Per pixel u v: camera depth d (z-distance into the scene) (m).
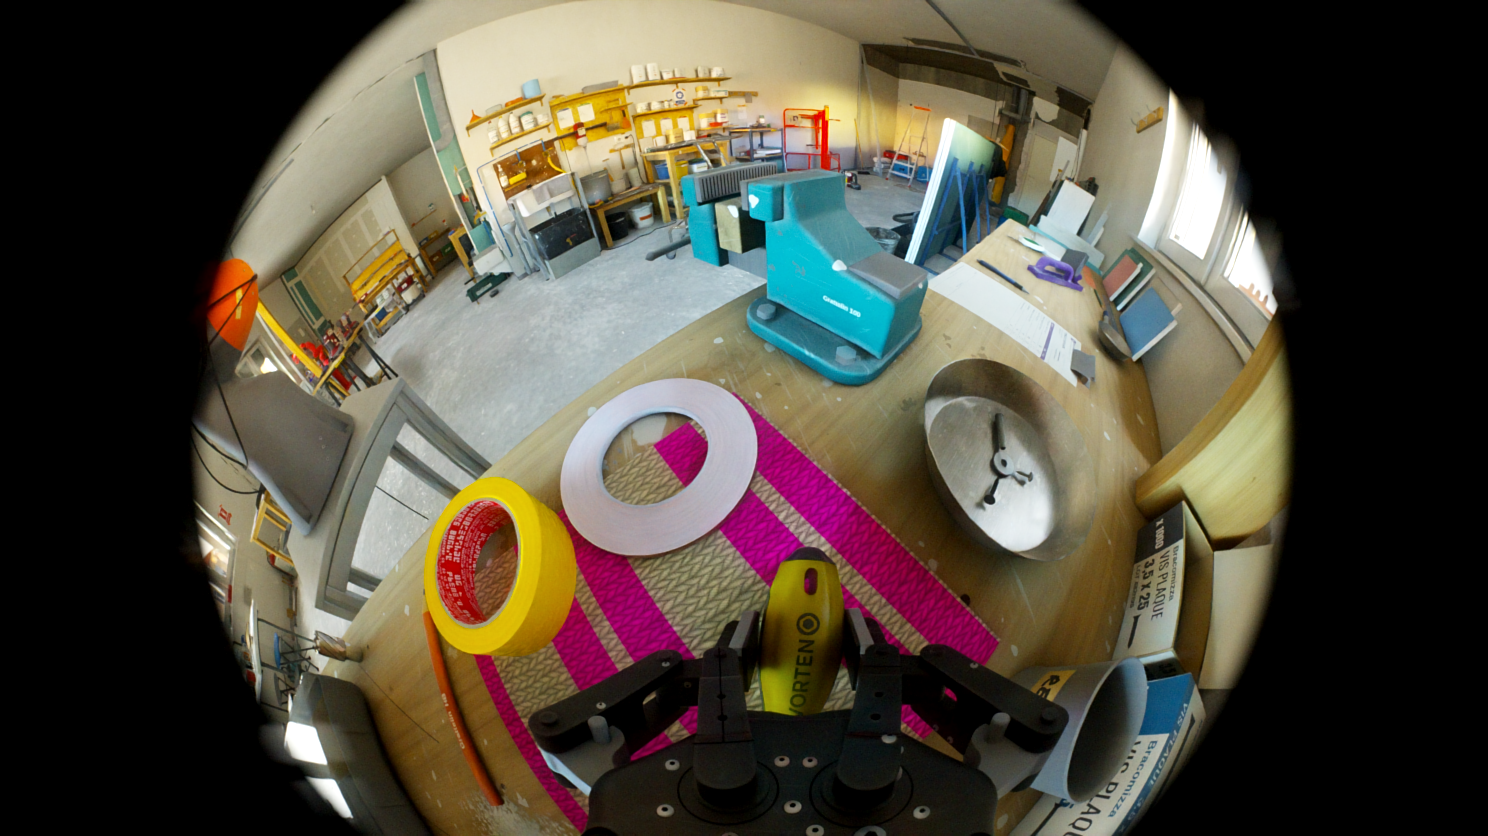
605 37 1.101
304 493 0.136
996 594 0.138
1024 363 0.242
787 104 2.883
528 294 2.274
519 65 0.890
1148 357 0.315
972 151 1.303
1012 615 0.128
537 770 0.088
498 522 0.175
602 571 0.163
